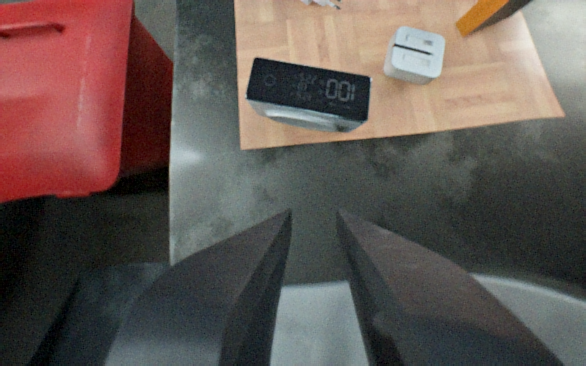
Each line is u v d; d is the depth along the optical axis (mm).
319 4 397
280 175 331
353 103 257
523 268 291
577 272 292
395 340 63
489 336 55
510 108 338
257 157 338
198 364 53
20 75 497
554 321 276
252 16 397
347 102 258
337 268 297
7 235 800
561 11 376
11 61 506
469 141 331
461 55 363
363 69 364
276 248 98
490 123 335
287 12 396
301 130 344
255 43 384
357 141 338
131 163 521
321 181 326
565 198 308
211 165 338
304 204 320
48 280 760
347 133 340
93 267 759
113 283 742
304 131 344
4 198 446
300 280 296
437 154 329
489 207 307
